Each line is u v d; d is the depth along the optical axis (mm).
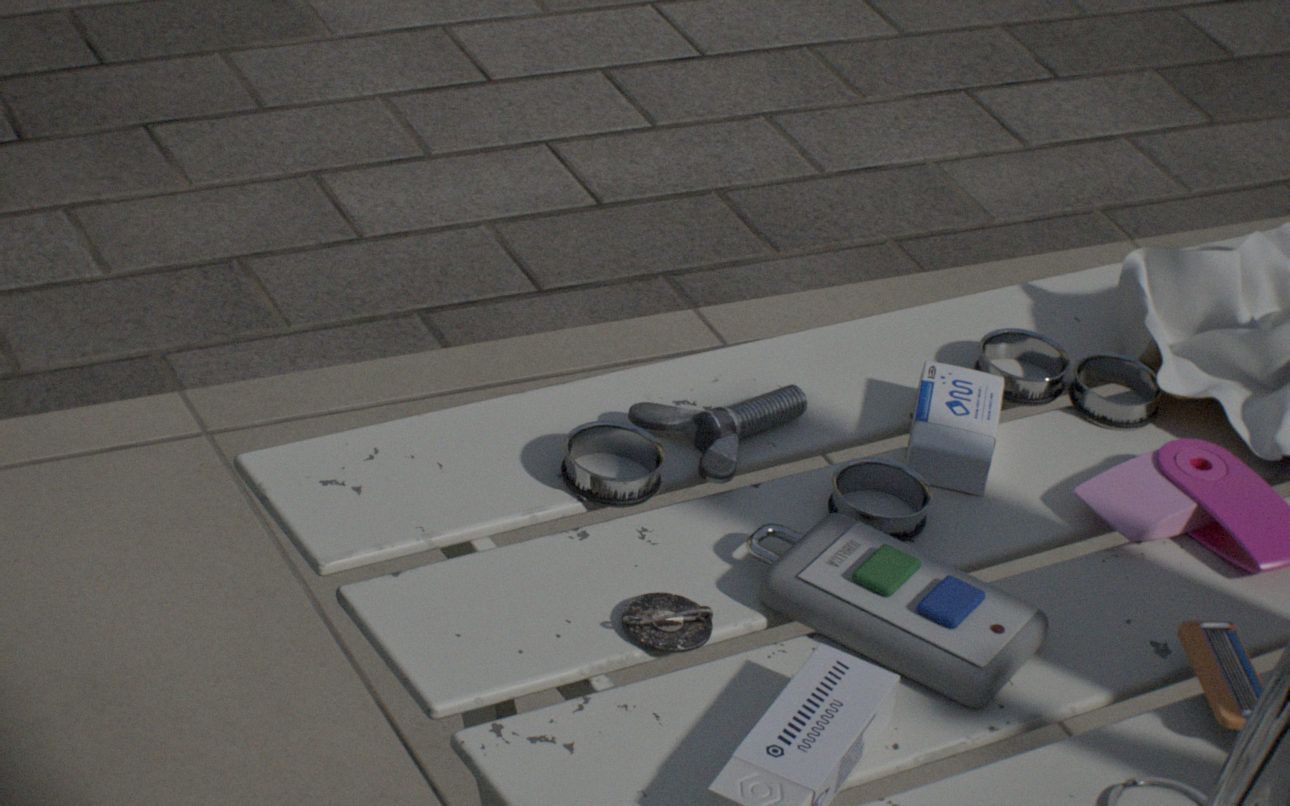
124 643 1853
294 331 2163
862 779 741
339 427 2074
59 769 1750
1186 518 838
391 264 2255
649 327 2234
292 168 2349
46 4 2516
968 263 2377
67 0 2527
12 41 2456
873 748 749
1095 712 1934
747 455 846
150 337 2131
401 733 1823
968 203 2456
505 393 2137
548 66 2545
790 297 2297
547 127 2459
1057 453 869
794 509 828
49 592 1883
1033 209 2464
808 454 855
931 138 2538
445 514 803
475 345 2181
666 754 736
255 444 2044
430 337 2182
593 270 2288
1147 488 841
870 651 773
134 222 2253
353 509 799
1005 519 838
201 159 2341
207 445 2035
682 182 2416
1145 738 767
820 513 828
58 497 1964
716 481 823
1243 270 933
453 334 2189
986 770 748
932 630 770
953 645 766
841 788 739
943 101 2597
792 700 737
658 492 831
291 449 818
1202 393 887
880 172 2477
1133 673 788
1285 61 2768
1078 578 820
